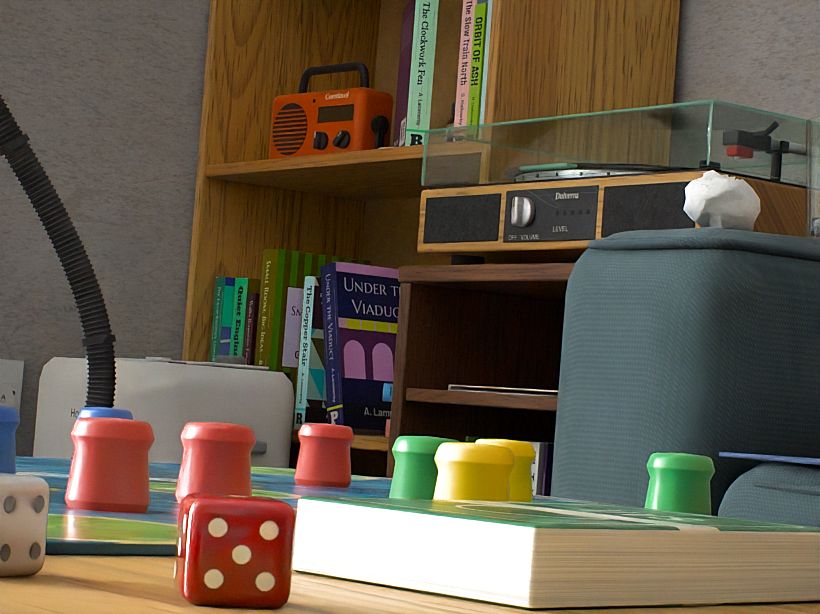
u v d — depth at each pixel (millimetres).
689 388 1196
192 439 508
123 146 2681
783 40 2313
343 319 2521
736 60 2368
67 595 292
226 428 508
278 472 778
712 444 1193
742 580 358
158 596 300
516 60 2263
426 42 2428
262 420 2383
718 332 1197
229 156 2742
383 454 2797
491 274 2018
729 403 1197
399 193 2749
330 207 2846
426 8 2430
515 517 337
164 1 2719
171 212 2727
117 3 2675
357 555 347
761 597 362
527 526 321
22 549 312
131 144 2689
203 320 2717
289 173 2604
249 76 2761
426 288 2142
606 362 1239
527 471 596
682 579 346
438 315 2153
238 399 2362
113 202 2672
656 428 1202
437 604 319
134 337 2692
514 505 382
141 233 2699
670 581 343
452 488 474
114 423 457
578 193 1935
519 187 2006
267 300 2612
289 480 708
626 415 1221
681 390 1197
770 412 1213
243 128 2756
